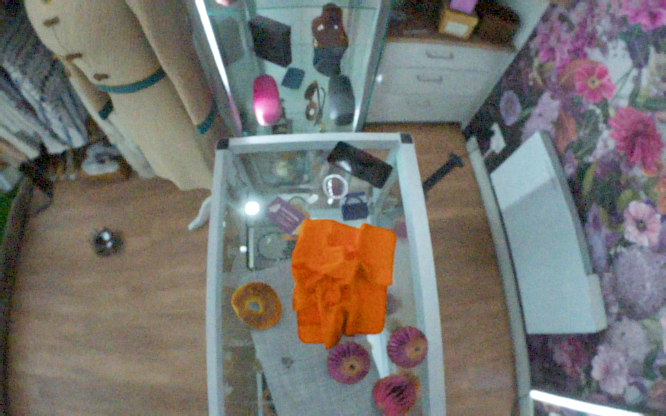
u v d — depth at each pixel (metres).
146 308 1.454
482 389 1.374
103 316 1.427
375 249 0.652
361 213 0.932
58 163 1.616
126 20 0.410
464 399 1.360
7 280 1.387
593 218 0.897
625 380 0.709
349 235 0.660
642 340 0.660
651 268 0.643
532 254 1.183
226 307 1.475
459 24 1.058
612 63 0.666
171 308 1.461
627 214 0.735
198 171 0.955
